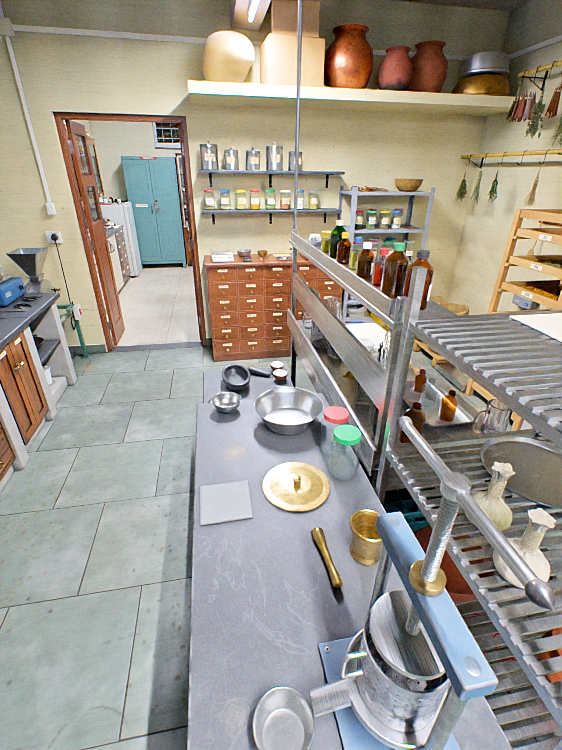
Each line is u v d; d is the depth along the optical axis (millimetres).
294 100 2954
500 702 910
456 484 437
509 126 3387
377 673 573
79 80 2982
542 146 3075
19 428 2442
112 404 3153
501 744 677
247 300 3623
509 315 984
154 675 1466
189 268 7563
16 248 3441
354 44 2810
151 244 7285
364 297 1203
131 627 1618
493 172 3616
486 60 3027
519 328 878
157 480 2389
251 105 3201
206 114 3233
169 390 3365
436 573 510
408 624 577
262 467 1303
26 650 1538
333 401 1610
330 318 1634
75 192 3358
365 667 607
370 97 2921
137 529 2060
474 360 724
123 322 4553
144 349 4123
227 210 3423
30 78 2925
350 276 1310
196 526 1084
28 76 2918
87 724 1334
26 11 2753
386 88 3025
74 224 3436
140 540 2000
